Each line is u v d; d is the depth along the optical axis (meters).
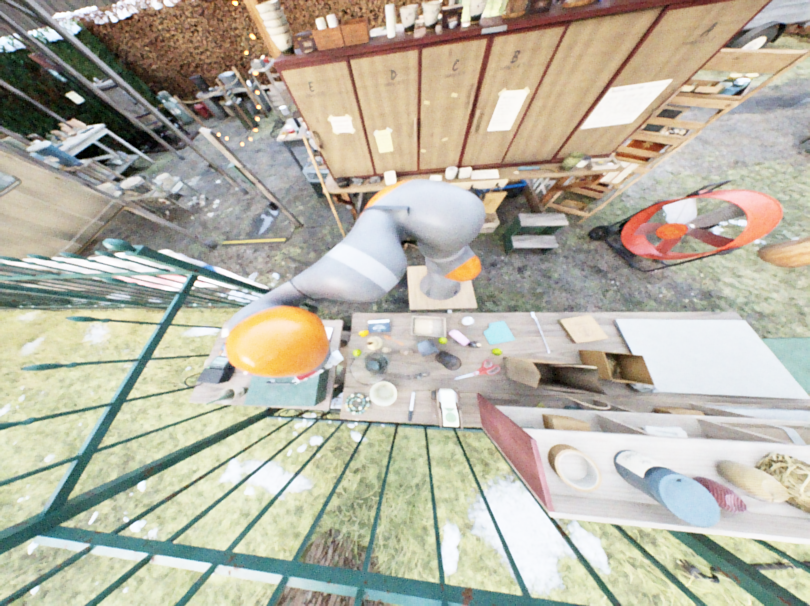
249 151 3.783
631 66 0.946
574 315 0.879
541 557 1.064
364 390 0.826
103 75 3.815
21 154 1.294
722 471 0.381
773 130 2.477
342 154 1.408
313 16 3.547
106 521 1.339
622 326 0.820
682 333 0.784
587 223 2.101
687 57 0.914
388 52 0.910
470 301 1.013
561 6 0.853
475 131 1.252
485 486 1.213
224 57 4.413
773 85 2.944
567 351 0.813
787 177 2.105
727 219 1.239
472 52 0.910
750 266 1.696
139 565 0.451
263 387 0.739
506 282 1.874
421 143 1.333
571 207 2.179
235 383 0.842
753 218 1.174
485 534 1.126
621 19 0.816
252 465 1.390
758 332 1.457
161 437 1.536
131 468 1.471
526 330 0.871
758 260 1.713
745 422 0.536
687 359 0.741
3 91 2.872
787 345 1.094
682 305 1.605
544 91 1.053
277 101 3.917
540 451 0.435
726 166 2.274
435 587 0.416
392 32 0.898
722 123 2.651
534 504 1.160
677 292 1.658
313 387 0.720
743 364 0.715
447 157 1.432
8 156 2.683
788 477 0.363
